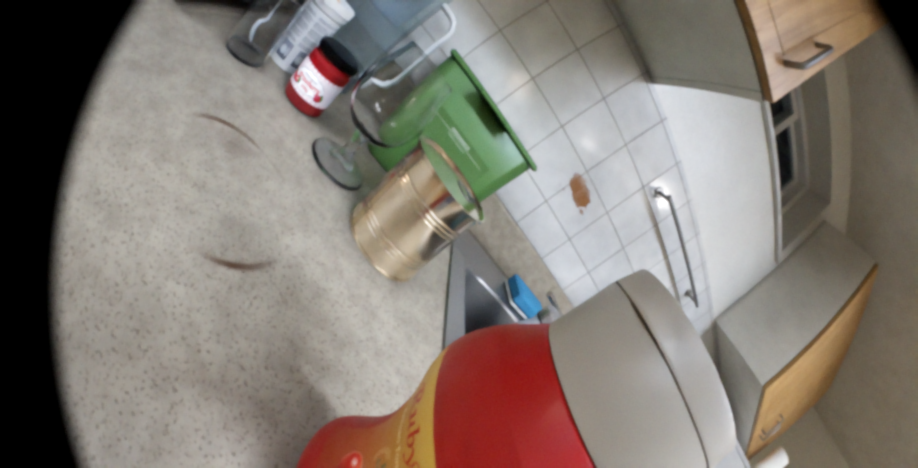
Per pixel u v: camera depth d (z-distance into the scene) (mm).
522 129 537
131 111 59
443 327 338
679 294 819
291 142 231
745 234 733
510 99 503
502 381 63
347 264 241
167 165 94
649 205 651
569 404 54
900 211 378
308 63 231
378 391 203
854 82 370
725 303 886
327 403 158
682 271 772
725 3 192
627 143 566
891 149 328
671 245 719
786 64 195
